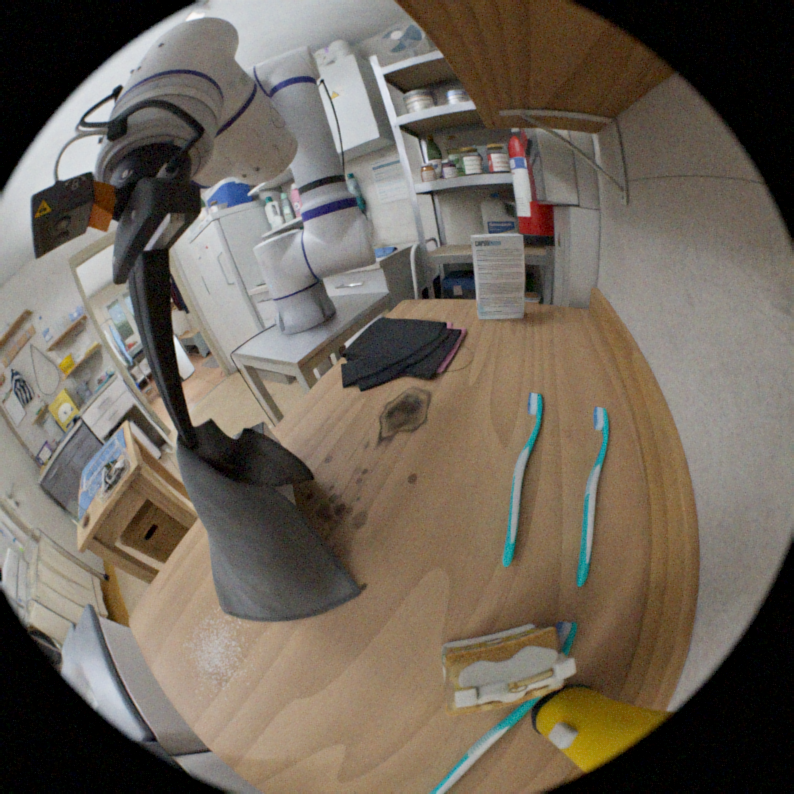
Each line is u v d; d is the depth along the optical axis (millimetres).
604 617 74
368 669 94
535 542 141
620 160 121
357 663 98
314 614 129
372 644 110
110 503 387
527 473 188
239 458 193
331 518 199
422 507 191
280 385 2114
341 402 324
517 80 81
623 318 246
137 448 758
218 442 149
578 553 121
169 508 599
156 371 107
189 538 192
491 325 398
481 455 216
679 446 100
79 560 474
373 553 168
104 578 608
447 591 133
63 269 639
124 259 78
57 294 656
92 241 829
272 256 560
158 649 75
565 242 377
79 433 903
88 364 1113
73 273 756
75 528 673
